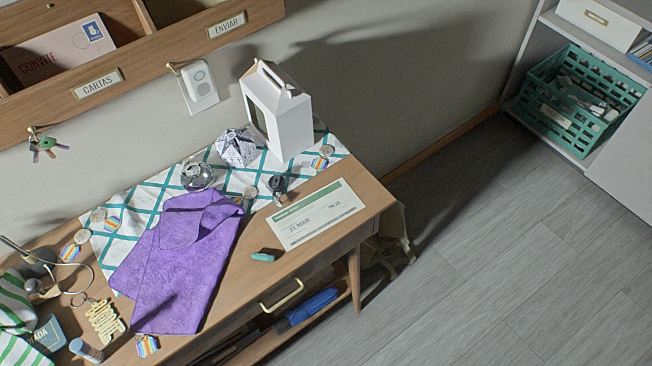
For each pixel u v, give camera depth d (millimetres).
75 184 1023
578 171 2077
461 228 1937
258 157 1163
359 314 1746
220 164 1153
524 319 1721
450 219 1962
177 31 830
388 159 1926
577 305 1745
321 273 1537
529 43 1905
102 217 1072
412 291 1791
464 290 1788
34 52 763
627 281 1793
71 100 795
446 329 1707
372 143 1743
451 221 1956
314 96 1332
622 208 1971
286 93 1000
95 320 939
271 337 1486
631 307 1736
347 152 1162
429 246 1895
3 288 964
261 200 1092
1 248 1018
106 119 958
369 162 1837
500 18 1692
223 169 1144
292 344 1691
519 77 2092
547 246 1882
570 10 1727
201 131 1150
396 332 1706
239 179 1126
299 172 1134
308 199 1091
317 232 1042
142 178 1135
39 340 906
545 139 2072
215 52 1012
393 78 1525
